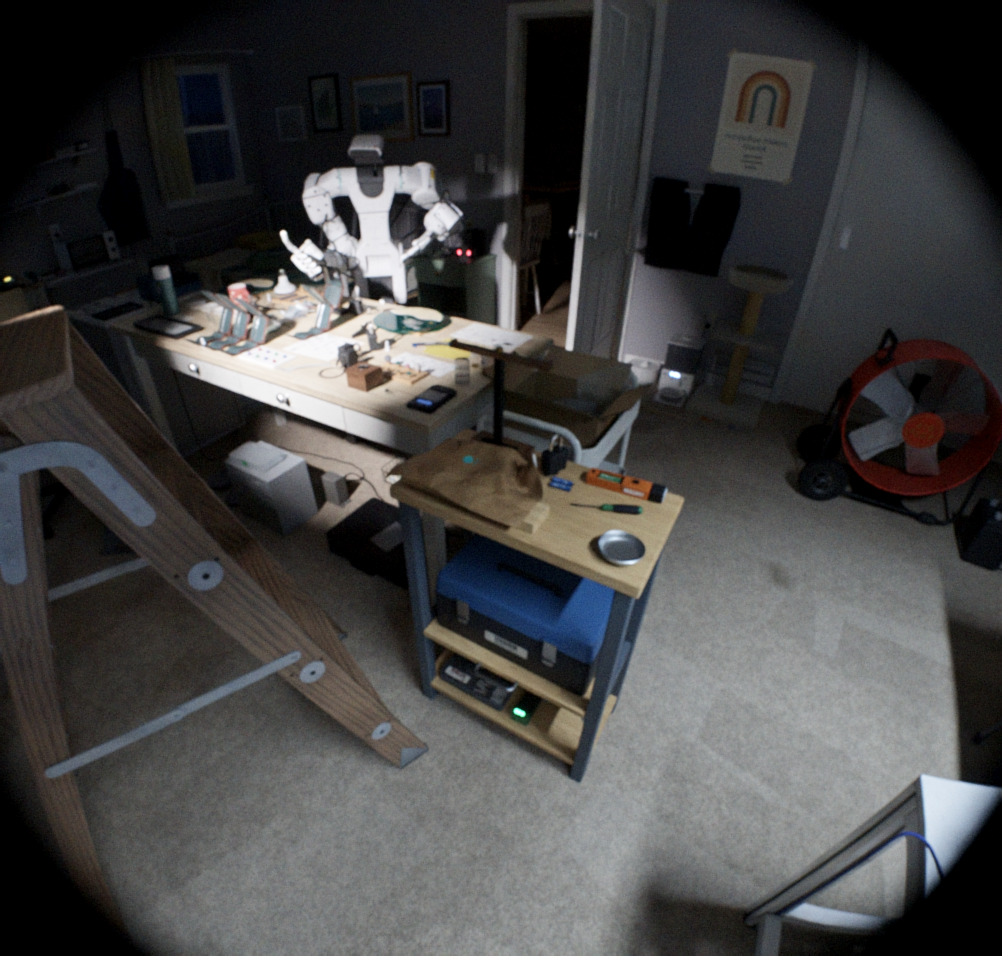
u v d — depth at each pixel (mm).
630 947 968
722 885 1062
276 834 1139
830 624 1682
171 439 2170
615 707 1428
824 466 2145
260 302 1999
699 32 2242
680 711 1431
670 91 2468
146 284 1988
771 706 1438
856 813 1173
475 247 3359
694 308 3022
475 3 2660
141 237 3500
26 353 558
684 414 2895
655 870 1096
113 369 2012
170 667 1498
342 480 2125
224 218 4035
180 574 697
